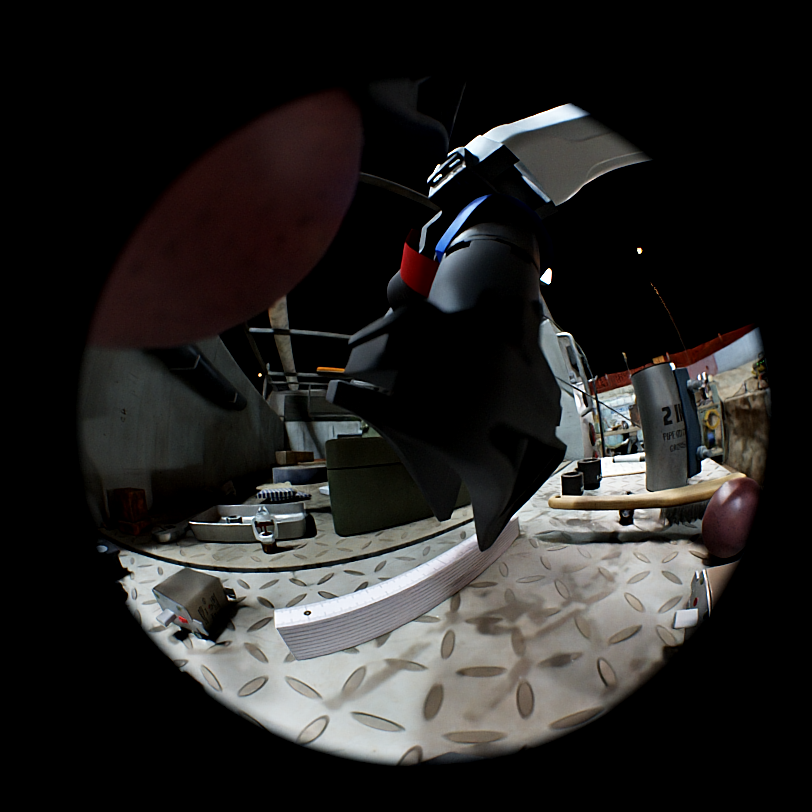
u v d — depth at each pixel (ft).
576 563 0.335
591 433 2.074
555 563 0.376
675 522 0.200
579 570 0.302
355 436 5.001
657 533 0.231
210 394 1.440
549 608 0.226
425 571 0.355
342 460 0.837
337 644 0.176
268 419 4.323
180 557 0.218
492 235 0.185
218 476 1.542
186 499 0.819
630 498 0.369
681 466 0.319
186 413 0.976
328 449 0.834
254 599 0.243
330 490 0.806
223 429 1.804
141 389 0.363
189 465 0.972
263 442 3.789
